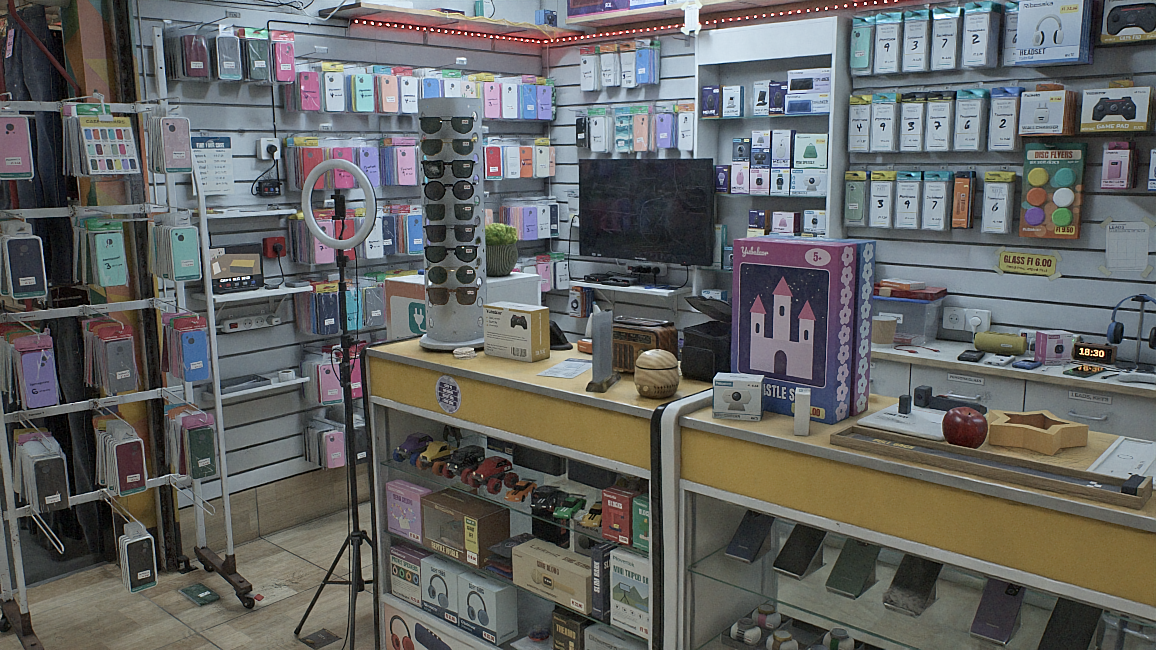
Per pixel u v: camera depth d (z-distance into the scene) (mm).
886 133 3692
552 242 5109
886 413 1960
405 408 2647
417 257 4507
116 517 3701
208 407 3818
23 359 2840
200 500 3654
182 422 3222
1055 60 3162
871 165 3857
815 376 1934
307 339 4110
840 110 3795
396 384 2669
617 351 2370
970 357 3348
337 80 3891
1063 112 3199
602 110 4638
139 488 3121
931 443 1744
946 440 1757
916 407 2002
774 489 1870
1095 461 1644
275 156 3853
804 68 3993
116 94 3400
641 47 4415
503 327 2569
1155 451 1694
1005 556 1582
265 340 3960
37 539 4044
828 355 1907
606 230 4563
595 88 4690
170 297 3490
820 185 3854
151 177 3533
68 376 3656
